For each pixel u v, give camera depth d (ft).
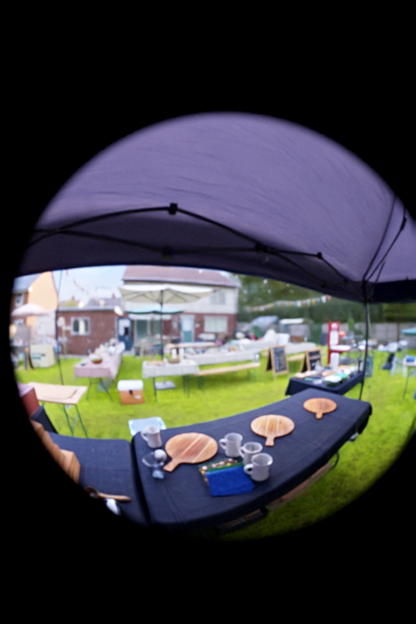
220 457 2.577
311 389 5.759
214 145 1.240
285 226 2.763
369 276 4.588
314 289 3.583
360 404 3.778
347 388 5.741
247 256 2.934
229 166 1.576
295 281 3.281
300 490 3.056
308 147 1.215
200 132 1.018
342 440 2.594
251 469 2.209
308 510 2.164
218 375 17.210
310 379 6.708
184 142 1.111
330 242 3.190
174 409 9.357
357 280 4.957
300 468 2.037
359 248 3.412
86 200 1.335
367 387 9.814
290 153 1.380
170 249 1.947
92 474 1.391
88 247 1.680
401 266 3.292
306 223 2.693
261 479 1.894
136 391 9.452
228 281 55.350
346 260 3.881
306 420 3.662
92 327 24.800
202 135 1.067
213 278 54.317
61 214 1.229
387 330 24.799
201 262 2.399
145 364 10.337
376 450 3.477
